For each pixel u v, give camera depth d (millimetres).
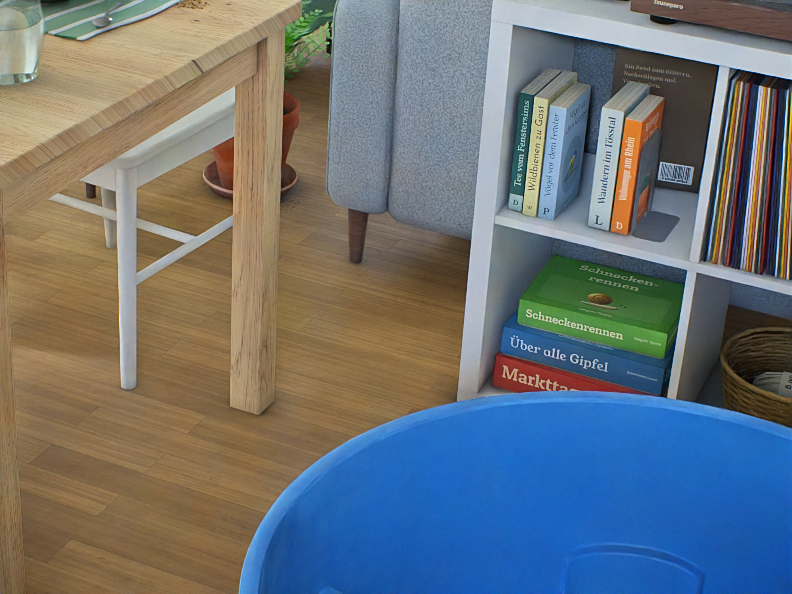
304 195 3768
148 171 2847
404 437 1452
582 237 2737
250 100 2650
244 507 2663
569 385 2897
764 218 2604
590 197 2879
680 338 2738
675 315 2875
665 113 2871
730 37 2519
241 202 2739
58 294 3272
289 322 3226
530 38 2734
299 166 3915
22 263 3382
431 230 3321
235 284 2815
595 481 1548
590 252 3166
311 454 2813
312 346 3147
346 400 2978
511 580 1588
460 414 1479
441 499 1511
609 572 1574
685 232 2773
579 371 2889
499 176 2761
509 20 2630
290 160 3944
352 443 1416
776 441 1479
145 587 2464
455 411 1476
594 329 2865
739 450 1501
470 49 3099
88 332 3143
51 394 2935
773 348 2961
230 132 3049
